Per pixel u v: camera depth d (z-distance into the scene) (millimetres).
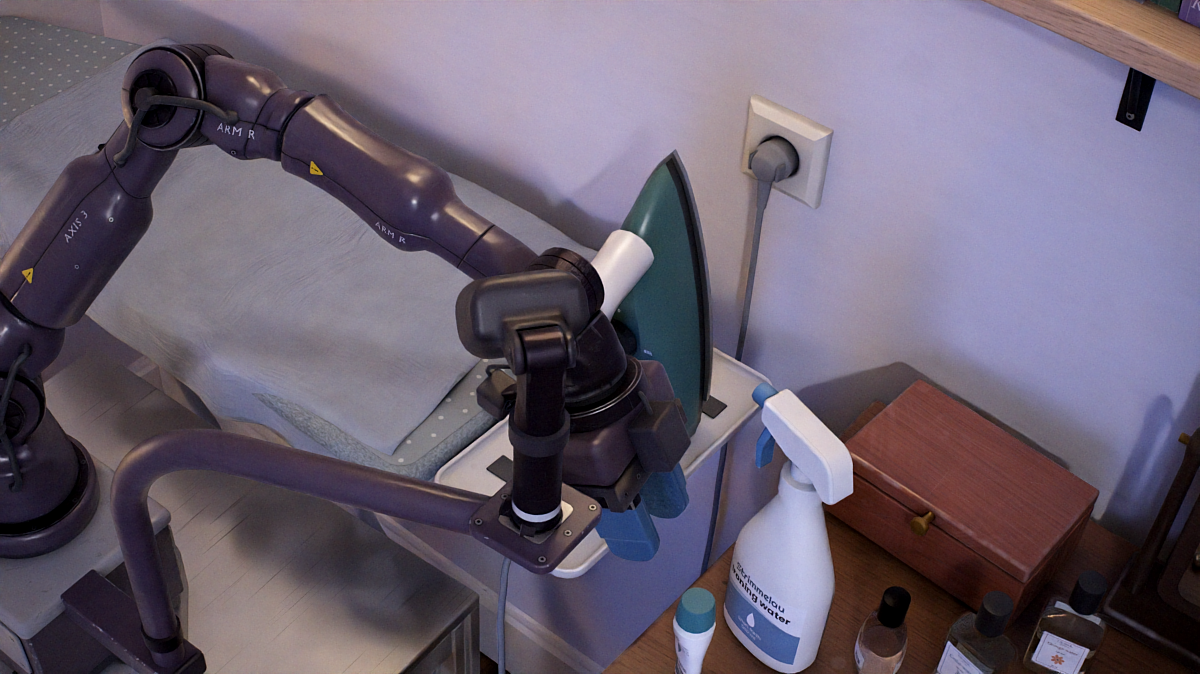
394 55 1610
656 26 1337
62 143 1579
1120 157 1085
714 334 1498
